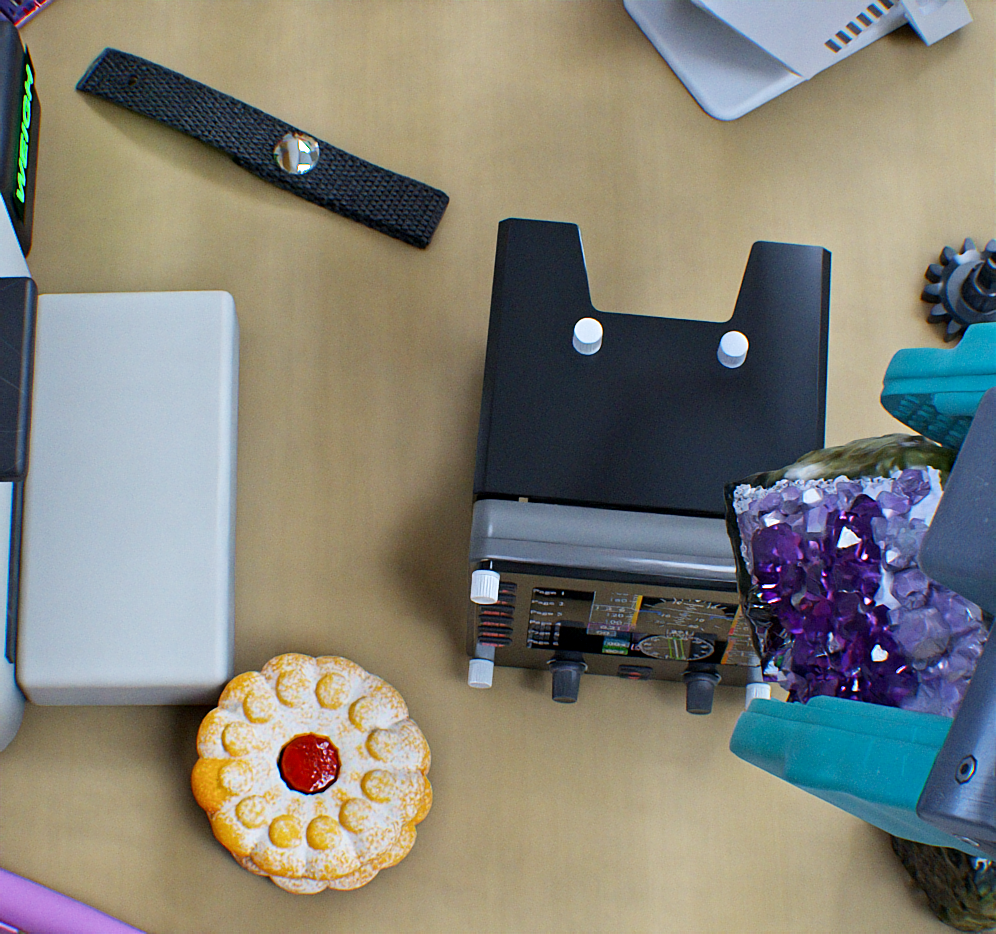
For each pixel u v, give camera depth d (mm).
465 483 764
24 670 710
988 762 352
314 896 716
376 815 696
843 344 783
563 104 813
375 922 714
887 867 722
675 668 720
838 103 815
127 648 713
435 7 825
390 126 808
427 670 742
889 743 393
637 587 650
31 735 732
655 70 818
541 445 663
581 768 732
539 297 679
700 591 648
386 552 755
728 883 720
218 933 711
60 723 733
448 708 738
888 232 798
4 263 705
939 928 716
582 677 742
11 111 746
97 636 714
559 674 722
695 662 712
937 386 433
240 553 754
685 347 674
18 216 760
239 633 745
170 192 798
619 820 726
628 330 676
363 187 795
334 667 711
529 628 695
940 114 815
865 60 821
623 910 716
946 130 812
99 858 719
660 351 674
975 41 825
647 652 708
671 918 716
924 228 799
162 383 744
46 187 798
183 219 795
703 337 675
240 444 767
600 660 719
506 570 647
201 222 794
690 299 788
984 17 829
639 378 671
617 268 791
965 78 820
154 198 797
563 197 800
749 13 715
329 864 690
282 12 824
